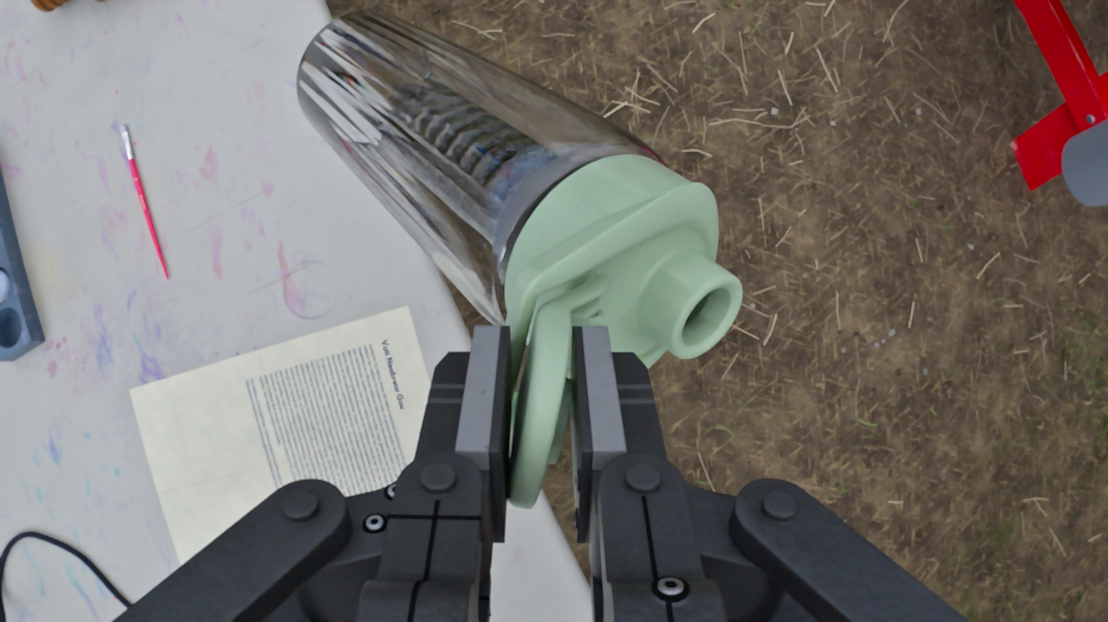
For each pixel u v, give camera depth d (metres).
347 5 1.329
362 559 0.079
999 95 1.420
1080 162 0.794
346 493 0.549
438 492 0.082
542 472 0.103
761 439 1.322
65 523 0.527
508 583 0.553
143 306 0.548
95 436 0.536
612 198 0.151
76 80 0.556
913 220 1.377
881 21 1.408
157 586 0.066
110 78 0.559
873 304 1.357
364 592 0.064
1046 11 1.078
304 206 0.563
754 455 1.319
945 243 1.379
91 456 0.535
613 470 0.088
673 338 0.163
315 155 0.567
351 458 0.551
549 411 0.103
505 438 0.108
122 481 0.535
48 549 0.524
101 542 0.529
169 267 0.552
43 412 0.533
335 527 0.077
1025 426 1.366
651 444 0.099
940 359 1.360
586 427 0.097
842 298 1.353
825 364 1.341
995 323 1.376
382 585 0.065
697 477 1.309
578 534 0.102
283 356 0.553
